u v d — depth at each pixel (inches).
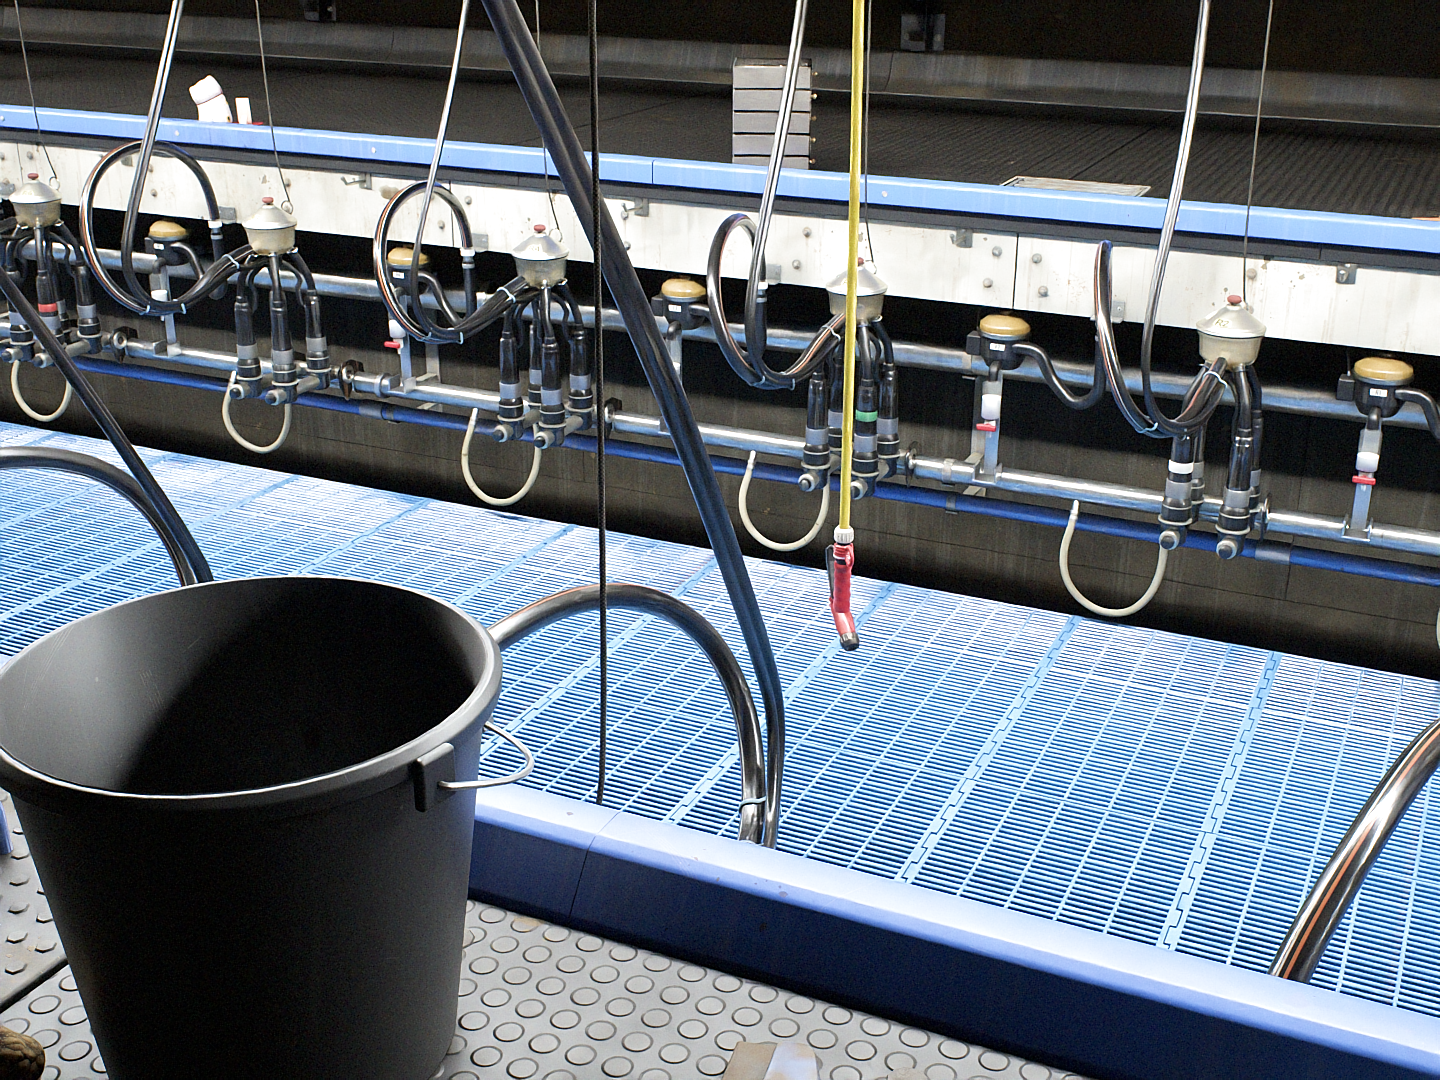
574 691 131.07
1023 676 133.91
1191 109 114.54
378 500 170.43
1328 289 127.99
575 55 222.70
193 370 192.86
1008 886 106.36
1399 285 125.76
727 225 130.54
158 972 34.11
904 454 146.15
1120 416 148.43
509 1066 39.24
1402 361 128.29
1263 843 111.12
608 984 42.12
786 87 126.10
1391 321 126.85
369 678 41.82
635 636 140.73
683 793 117.23
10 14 261.89
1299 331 129.93
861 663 136.08
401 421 173.52
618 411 159.42
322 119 182.26
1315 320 129.15
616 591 66.46
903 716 127.75
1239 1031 38.33
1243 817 114.43
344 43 237.22
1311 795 116.87
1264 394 136.71
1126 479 150.14
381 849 34.25
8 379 206.17
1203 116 186.96
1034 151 164.11
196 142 167.95
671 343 153.16
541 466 176.71
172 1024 34.80
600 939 43.88
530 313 164.02
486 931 44.18
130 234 148.02
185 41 248.05
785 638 140.12
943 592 149.16
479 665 38.24
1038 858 109.36
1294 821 113.75
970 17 201.08
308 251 180.18
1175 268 132.31
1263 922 103.19
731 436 154.27
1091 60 196.03
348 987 35.26
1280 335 130.63
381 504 168.84
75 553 156.85
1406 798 47.69
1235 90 189.56
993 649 138.40
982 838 111.94
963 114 188.02
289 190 166.26
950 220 138.29
